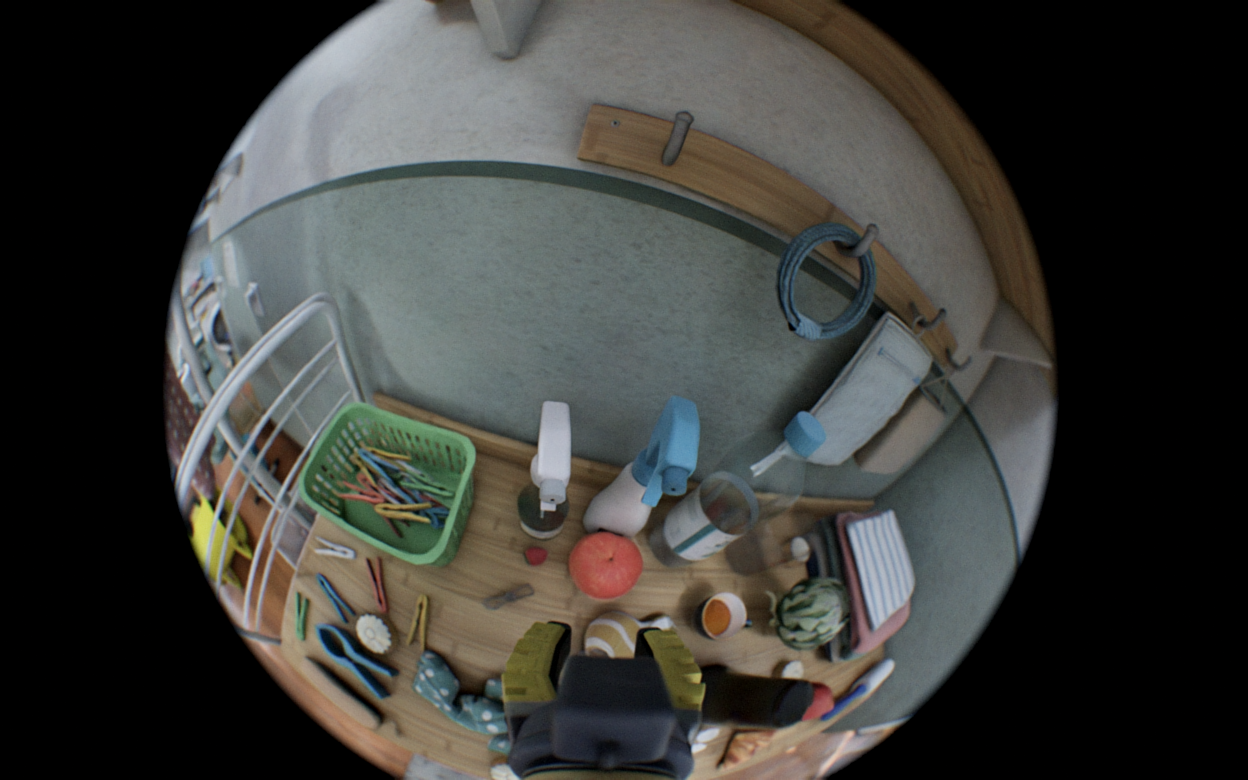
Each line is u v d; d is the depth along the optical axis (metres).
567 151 0.155
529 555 0.282
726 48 0.079
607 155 0.148
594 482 0.394
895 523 0.312
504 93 0.120
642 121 0.129
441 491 0.289
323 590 0.145
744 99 0.109
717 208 0.172
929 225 0.111
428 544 0.262
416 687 0.110
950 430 0.260
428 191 0.172
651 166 0.150
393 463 0.290
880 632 0.154
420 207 0.182
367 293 0.242
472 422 0.368
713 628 0.243
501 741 0.089
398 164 0.150
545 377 0.297
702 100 0.117
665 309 0.233
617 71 0.109
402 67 0.074
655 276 0.215
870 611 0.179
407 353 0.297
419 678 0.121
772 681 0.125
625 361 0.273
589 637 0.202
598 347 0.266
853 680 0.138
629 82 0.115
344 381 0.360
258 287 0.222
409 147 0.141
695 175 0.150
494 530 0.311
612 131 0.136
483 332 0.267
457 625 0.205
